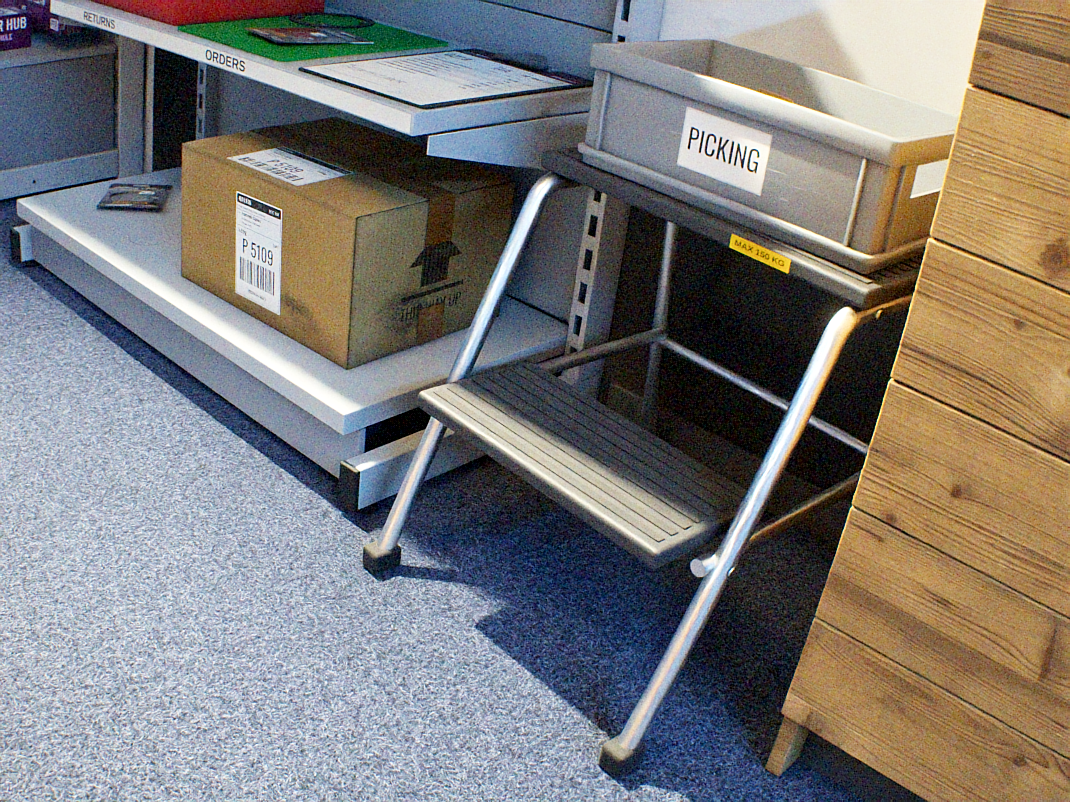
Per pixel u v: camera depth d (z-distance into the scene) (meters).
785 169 1.013
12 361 1.642
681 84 1.062
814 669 0.982
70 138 2.271
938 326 0.813
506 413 1.172
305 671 1.141
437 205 1.439
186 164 1.553
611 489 1.064
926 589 0.880
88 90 2.254
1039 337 0.758
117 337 1.752
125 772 0.980
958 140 0.760
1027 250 0.747
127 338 1.753
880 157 0.934
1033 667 0.825
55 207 1.854
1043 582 0.802
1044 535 0.793
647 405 1.540
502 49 1.582
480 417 1.157
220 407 1.597
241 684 1.110
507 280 1.235
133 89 2.318
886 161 0.931
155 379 1.646
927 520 0.863
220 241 1.549
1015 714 0.846
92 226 1.790
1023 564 0.811
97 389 1.599
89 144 2.313
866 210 0.965
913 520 0.872
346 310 1.404
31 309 1.807
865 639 0.935
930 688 0.900
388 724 1.089
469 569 1.332
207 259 1.583
